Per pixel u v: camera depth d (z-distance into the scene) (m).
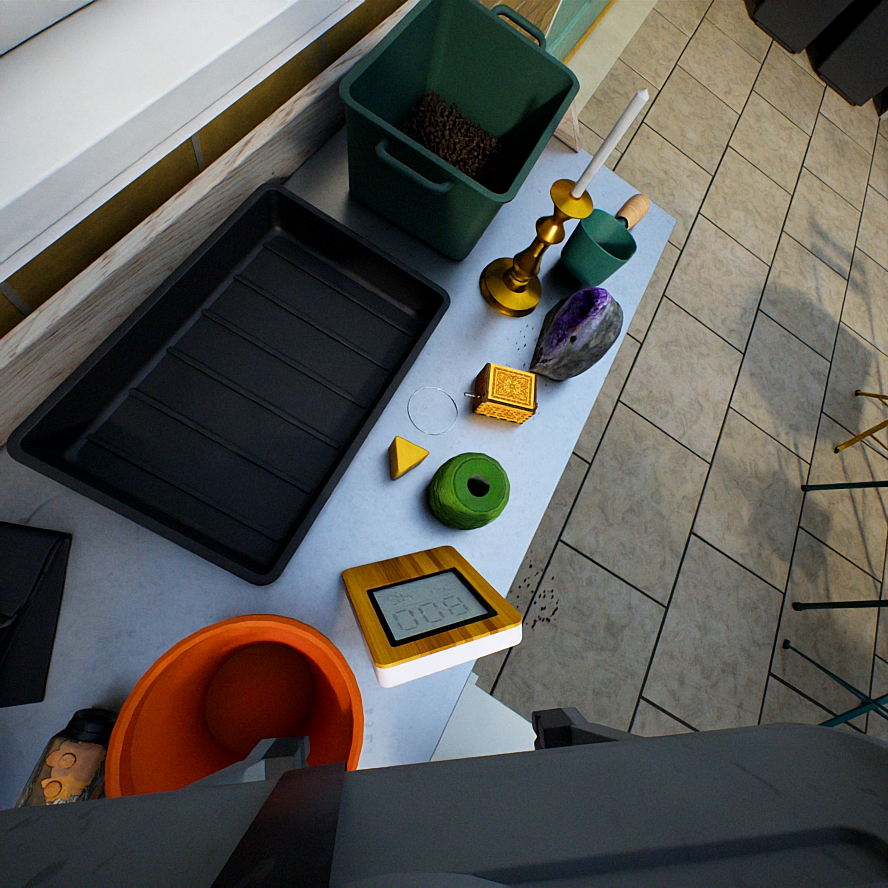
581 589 1.485
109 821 0.091
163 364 0.464
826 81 2.953
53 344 0.392
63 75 0.381
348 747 0.317
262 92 0.499
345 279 0.552
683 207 2.178
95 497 0.374
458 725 0.616
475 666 1.322
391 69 0.535
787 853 0.072
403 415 0.530
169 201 0.437
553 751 0.105
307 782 0.094
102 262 0.403
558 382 0.608
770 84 2.744
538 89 0.610
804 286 2.294
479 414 0.560
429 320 0.534
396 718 0.443
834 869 0.068
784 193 2.470
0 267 0.365
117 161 0.403
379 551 0.481
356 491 0.491
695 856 0.072
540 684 1.363
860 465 2.053
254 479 0.461
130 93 0.395
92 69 0.390
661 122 2.313
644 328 1.882
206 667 0.366
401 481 0.508
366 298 0.554
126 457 0.430
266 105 0.517
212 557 0.388
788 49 2.915
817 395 2.096
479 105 0.653
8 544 0.375
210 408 0.467
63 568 0.395
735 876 0.068
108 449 0.427
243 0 0.459
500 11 0.585
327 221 0.510
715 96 2.528
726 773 0.090
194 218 0.459
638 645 1.492
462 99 0.655
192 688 0.360
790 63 2.894
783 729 0.105
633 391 1.774
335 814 0.073
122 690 0.387
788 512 1.845
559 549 1.500
